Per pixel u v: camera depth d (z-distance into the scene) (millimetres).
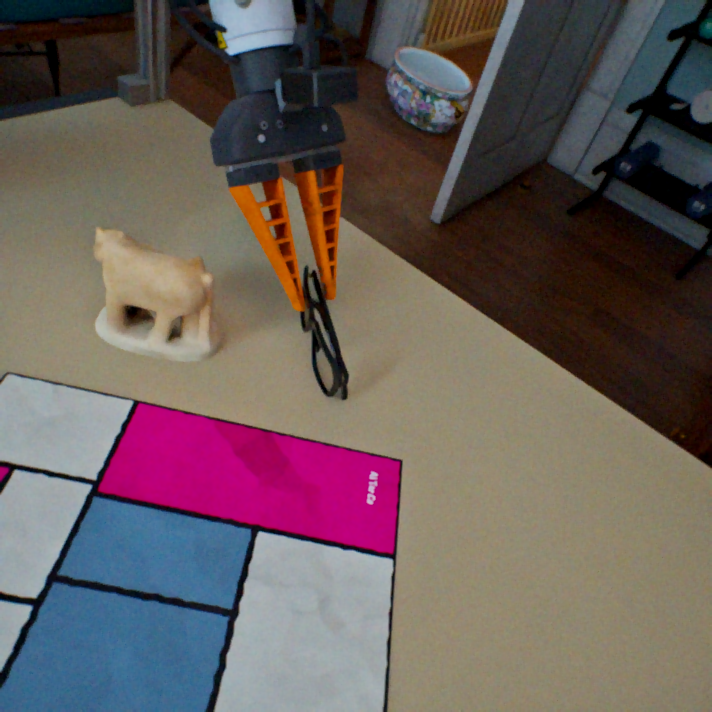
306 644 393
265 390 527
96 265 585
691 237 2394
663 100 2138
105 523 417
